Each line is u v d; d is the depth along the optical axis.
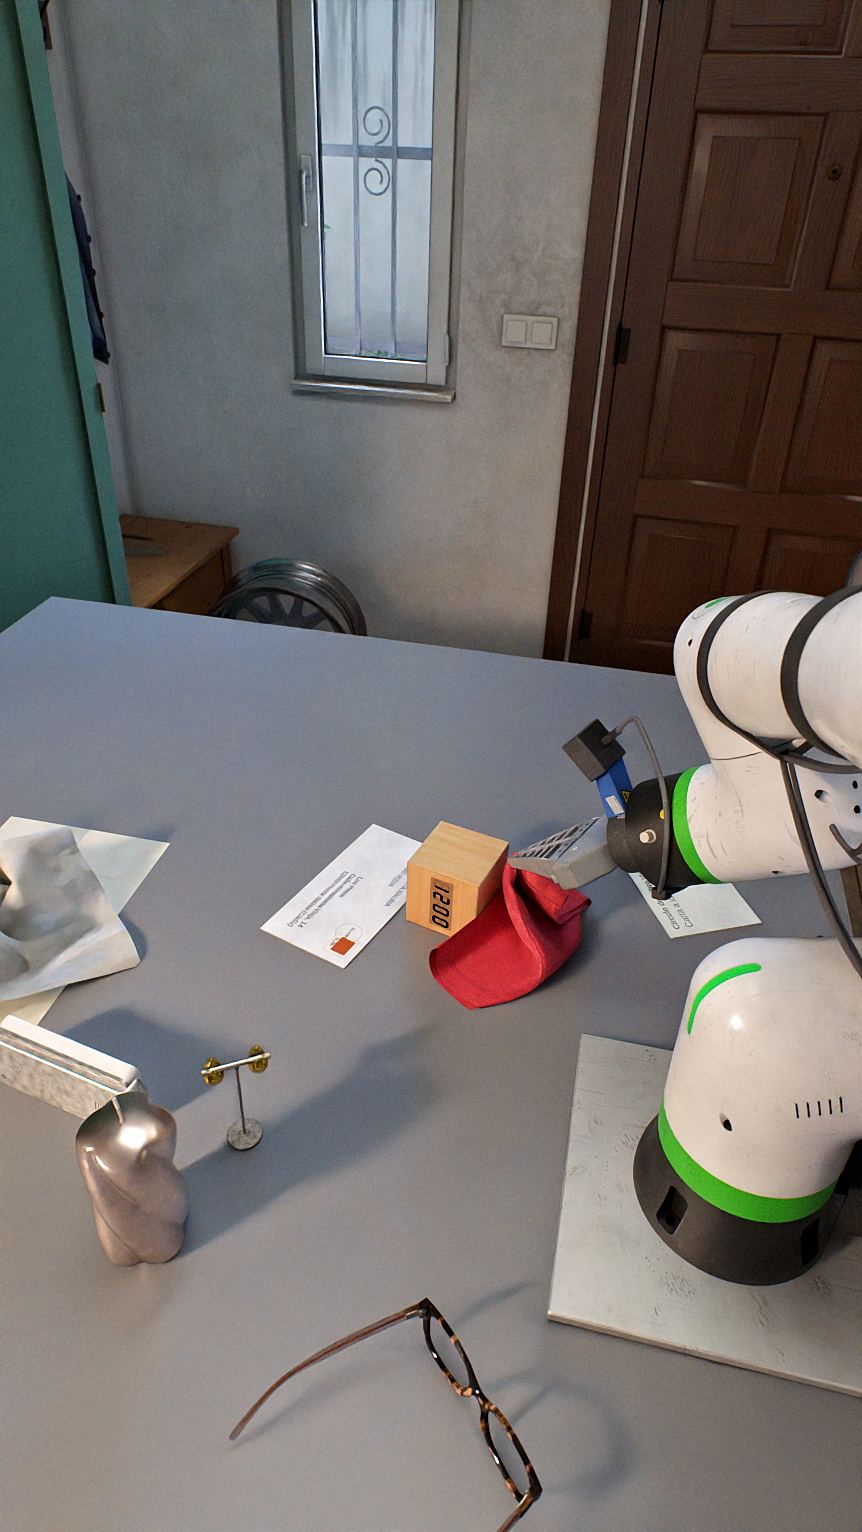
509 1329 0.701
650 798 0.839
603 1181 0.790
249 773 1.283
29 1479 0.618
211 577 3.078
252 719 1.398
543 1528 0.603
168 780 1.265
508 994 0.956
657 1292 0.716
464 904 1.002
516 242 2.577
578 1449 0.639
